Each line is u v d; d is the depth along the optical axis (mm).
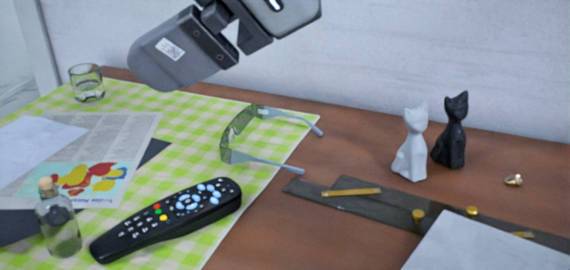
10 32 2184
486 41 823
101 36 1120
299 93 1001
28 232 661
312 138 859
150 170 782
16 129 892
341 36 911
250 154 761
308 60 959
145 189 741
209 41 290
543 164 787
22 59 2264
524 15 783
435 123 898
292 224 674
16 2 1146
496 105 867
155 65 307
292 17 292
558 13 765
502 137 856
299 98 987
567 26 769
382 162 796
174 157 813
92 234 660
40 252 633
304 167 786
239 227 670
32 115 937
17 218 688
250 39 304
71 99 991
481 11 804
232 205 680
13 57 2218
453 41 842
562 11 762
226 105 963
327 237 652
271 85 1016
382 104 945
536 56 805
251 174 770
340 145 840
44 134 875
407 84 908
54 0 1121
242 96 996
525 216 683
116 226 641
